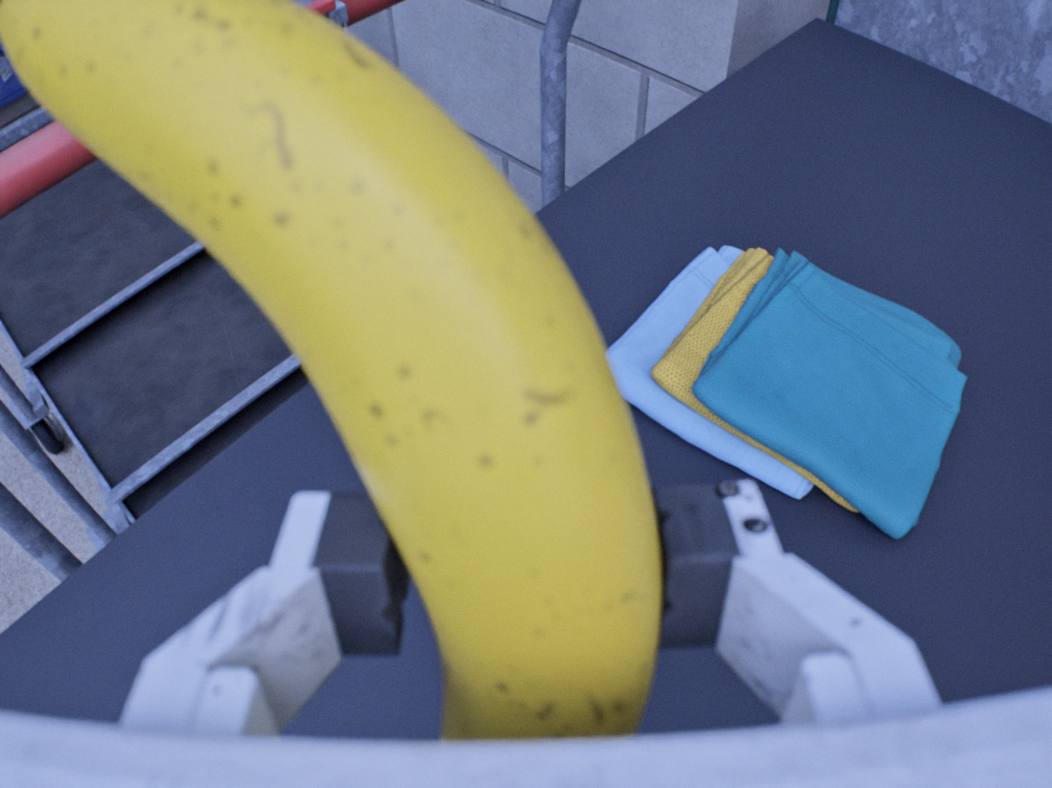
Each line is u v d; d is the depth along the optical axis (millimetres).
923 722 64
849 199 479
